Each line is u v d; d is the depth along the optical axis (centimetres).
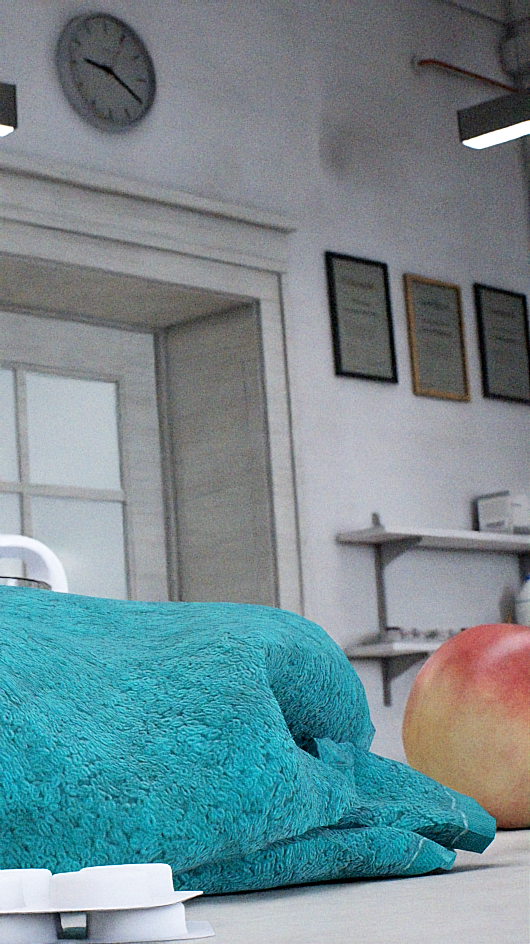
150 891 31.9
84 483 515.9
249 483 508.8
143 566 522.8
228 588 512.2
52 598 47.4
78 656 42.3
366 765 46.8
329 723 46.6
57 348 514.0
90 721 39.9
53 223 465.9
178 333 531.8
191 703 40.8
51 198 467.5
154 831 38.1
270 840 39.8
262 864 41.0
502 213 593.1
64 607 46.9
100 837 37.7
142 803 38.3
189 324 528.9
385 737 521.9
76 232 471.2
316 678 45.1
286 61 535.9
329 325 530.5
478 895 35.2
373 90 559.7
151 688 41.6
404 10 576.4
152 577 524.3
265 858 41.0
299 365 520.0
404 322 552.4
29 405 507.4
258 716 40.4
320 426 522.0
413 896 36.5
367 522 529.1
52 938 30.5
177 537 527.7
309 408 520.2
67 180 468.5
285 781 39.9
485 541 539.1
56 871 37.5
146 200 487.5
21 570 497.9
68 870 37.6
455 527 554.3
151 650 43.5
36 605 46.7
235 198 513.3
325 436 522.8
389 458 539.1
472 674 70.4
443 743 70.7
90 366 520.7
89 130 482.1
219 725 40.1
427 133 573.8
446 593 547.4
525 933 26.1
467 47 595.3
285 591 501.5
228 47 520.8
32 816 37.4
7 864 37.2
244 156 518.2
